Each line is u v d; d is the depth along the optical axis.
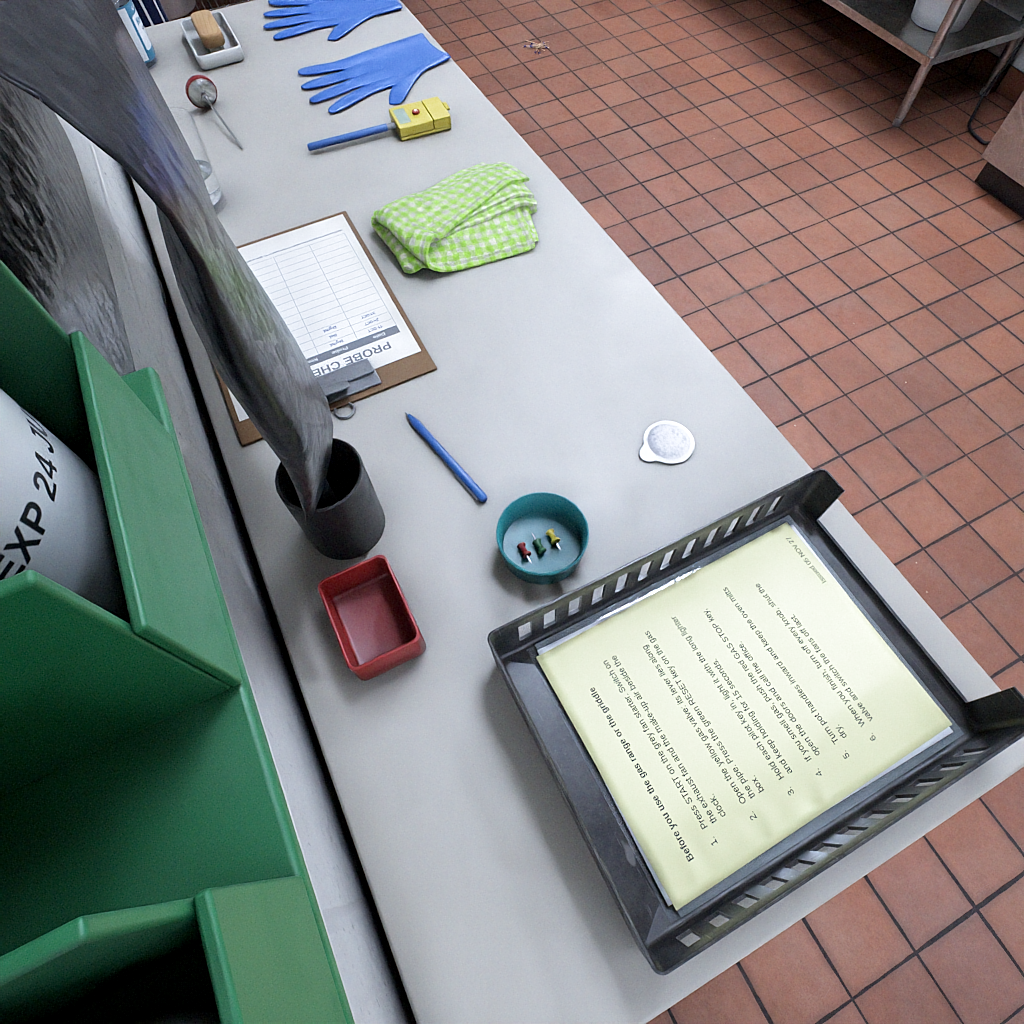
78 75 0.222
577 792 0.488
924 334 1.912
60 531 0.120
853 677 0.522
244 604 0.529
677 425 0.653
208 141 0.913
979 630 1.468
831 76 2.605
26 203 0.385
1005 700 0.471
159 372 0.594
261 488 0.628
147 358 0.572
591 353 0.706
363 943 0.433
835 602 0.553
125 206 0.806
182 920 0.088
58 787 0.139
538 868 0.467
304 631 0.557
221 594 0.164
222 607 0.161
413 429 0.660
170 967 0.123
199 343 0.723
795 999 1.143
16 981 0.068
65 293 0.392
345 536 0.552
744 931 0.446
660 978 0.434
